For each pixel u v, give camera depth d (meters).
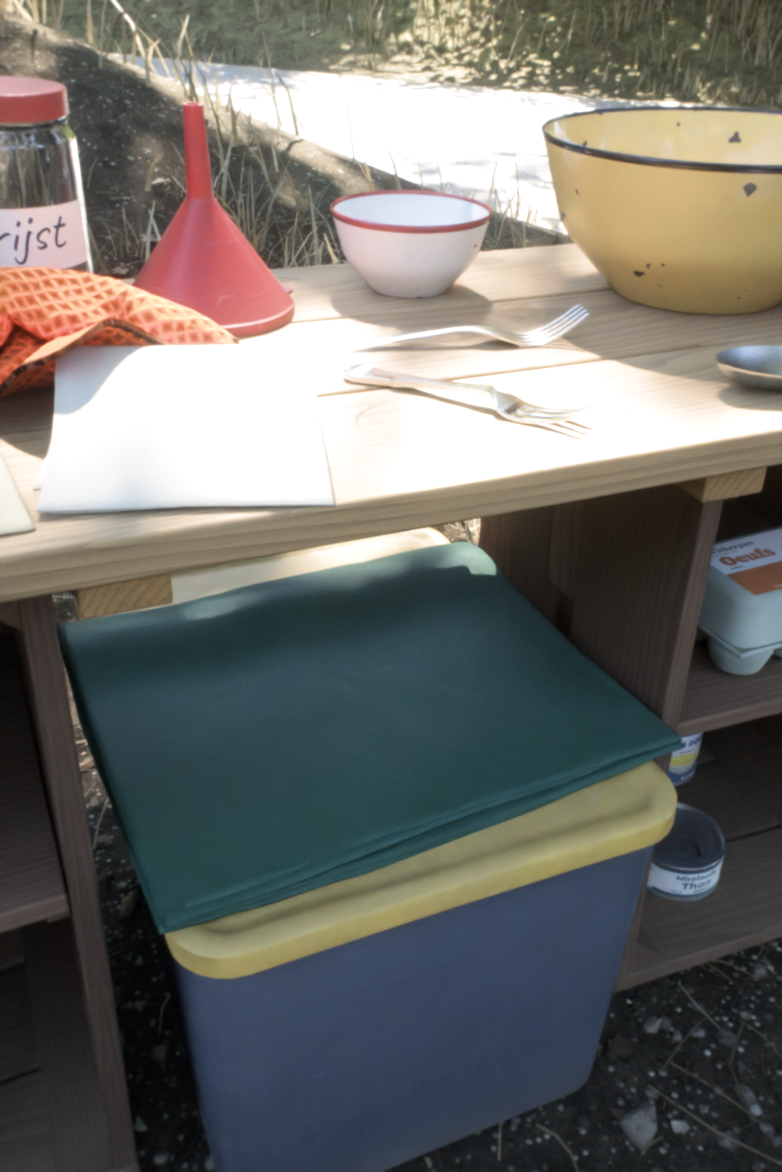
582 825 0.654
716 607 0.789
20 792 0.676
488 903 0.637
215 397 0.526
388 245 0.714
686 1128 0.794
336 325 0.699
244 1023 0.604
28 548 0.435
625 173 0.664
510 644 0.804
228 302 0.668
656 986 0.899
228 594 0.817
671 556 0.693
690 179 0.644
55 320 0.586
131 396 0.521
